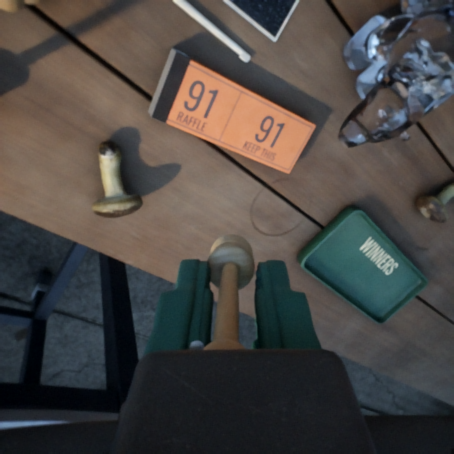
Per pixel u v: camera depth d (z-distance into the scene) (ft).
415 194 1.478
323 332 1.758
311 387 0.178
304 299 0.417
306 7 0.985
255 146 1.082
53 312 4.106
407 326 1.971
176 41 0.926
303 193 1.294
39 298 3.477
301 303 0.409
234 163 1.151
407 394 8.053
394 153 1.335
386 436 0.239
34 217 1.036
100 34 0.870
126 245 1.172
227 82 0.964
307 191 1.295
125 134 0.999
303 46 1.034
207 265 0.477
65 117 0.933
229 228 1.268
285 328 0.371
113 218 1.111
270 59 1.022
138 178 1.072
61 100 0.912
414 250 1.660
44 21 0.832
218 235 1.268
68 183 1.017
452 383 2.516
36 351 3.029
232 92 0.981
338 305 1.689
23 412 1.308
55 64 0.873
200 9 0.909
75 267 3.134
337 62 1.090
